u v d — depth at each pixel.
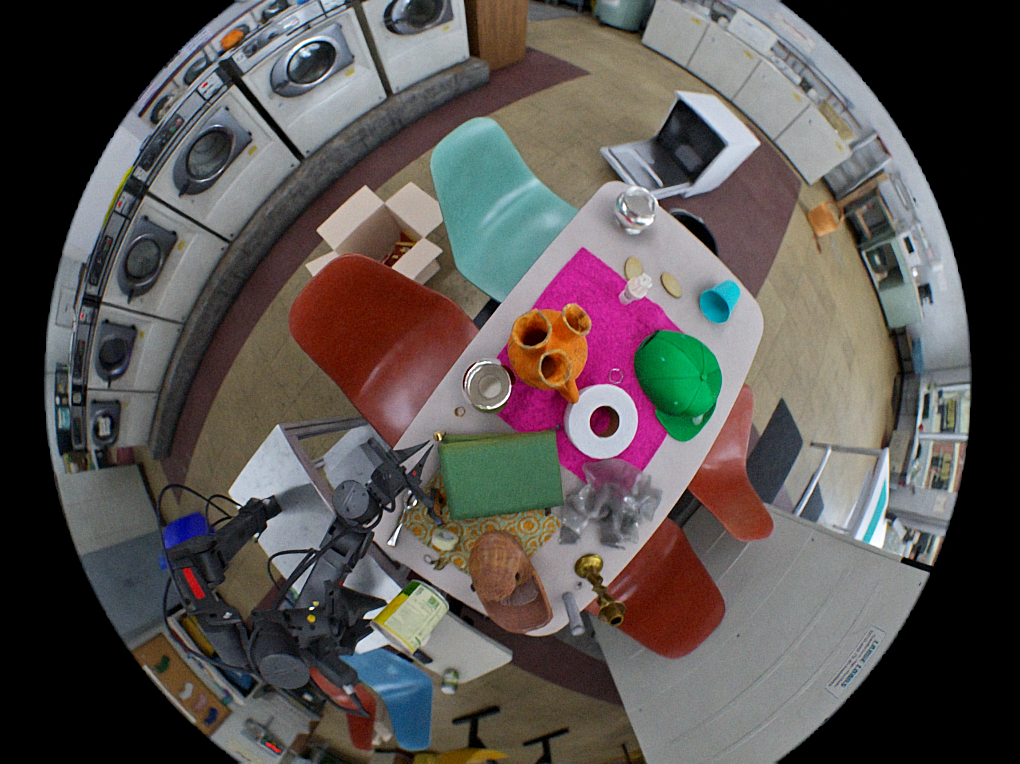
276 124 0.862
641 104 1.460
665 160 1.270
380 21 0.561
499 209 0.903
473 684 1.252
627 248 0.625
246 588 1.256
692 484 0.809
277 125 0.868
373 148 1.395
